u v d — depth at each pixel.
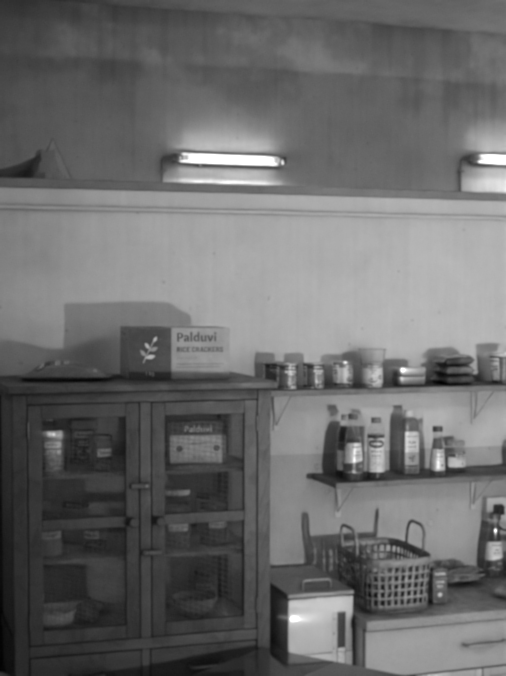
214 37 6.644
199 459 3.511
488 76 7.156
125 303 3.909
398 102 6.987
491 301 4.306
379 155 6.963
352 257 4.140
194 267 3.974
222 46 6.659
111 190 3.882
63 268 3.845
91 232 3.867
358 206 4.140
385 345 4.188
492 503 4.298
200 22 6.617
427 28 7.026
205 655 3.524
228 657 3.546
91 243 3.869
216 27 6.645
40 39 6.360
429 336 4.237
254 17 6.709
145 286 3.927
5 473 3.616
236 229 4.012
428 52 7.033
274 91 6.759
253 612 3.564
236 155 6.666
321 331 4.115
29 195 3.804
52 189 3.825
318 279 4.105
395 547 4.227
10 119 6.328
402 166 7.009
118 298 3.901
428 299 4.231
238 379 3.605
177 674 3.501
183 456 3.497
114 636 3.441
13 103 6.330
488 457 4.324
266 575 3.572
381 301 4.178
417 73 7.017
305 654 3.691
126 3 6.438
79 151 6.443
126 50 6.500
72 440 3.631
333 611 3.711
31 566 3.362
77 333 3.865
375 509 4.199
